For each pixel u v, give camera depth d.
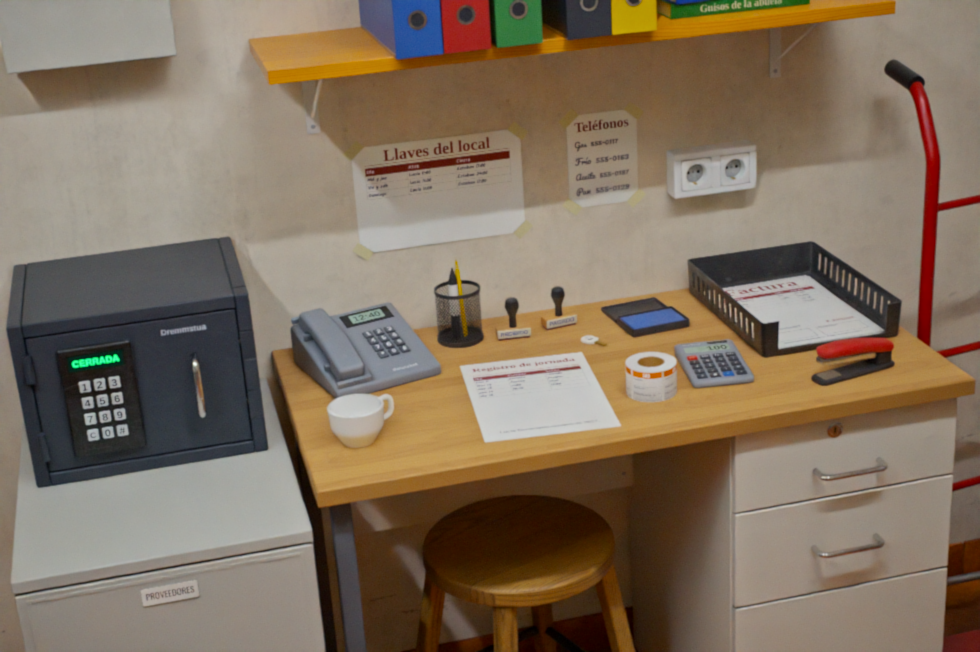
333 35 2.466
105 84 2.455
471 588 2.467
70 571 2.108
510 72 2.617
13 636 2.755
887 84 2.806
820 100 2.783
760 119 2.766
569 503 2.700
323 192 2.609
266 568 2.180
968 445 3.143
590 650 3.075
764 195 2.823
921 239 2.941
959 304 3.016
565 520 2.648
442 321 2.634
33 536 2.207
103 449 2.340
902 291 2.972
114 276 2.429
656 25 2.343
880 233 2.913
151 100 2.482
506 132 2.651
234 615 2.194
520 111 2.646
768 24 2.414
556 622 3.033
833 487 2.429
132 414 2.332
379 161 2.612
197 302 2.306
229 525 2.202
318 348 2.541
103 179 2.507
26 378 2.272
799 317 2.661
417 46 2.262
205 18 2.458
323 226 2.630
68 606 2.123
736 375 2.434
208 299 2.309
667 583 2.796
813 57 2.750
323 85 2.544
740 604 2.464
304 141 2.569
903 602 2.548
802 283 2.814
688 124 2.734
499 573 2.496
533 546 2.576
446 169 2.647
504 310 2.772
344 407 2.338
